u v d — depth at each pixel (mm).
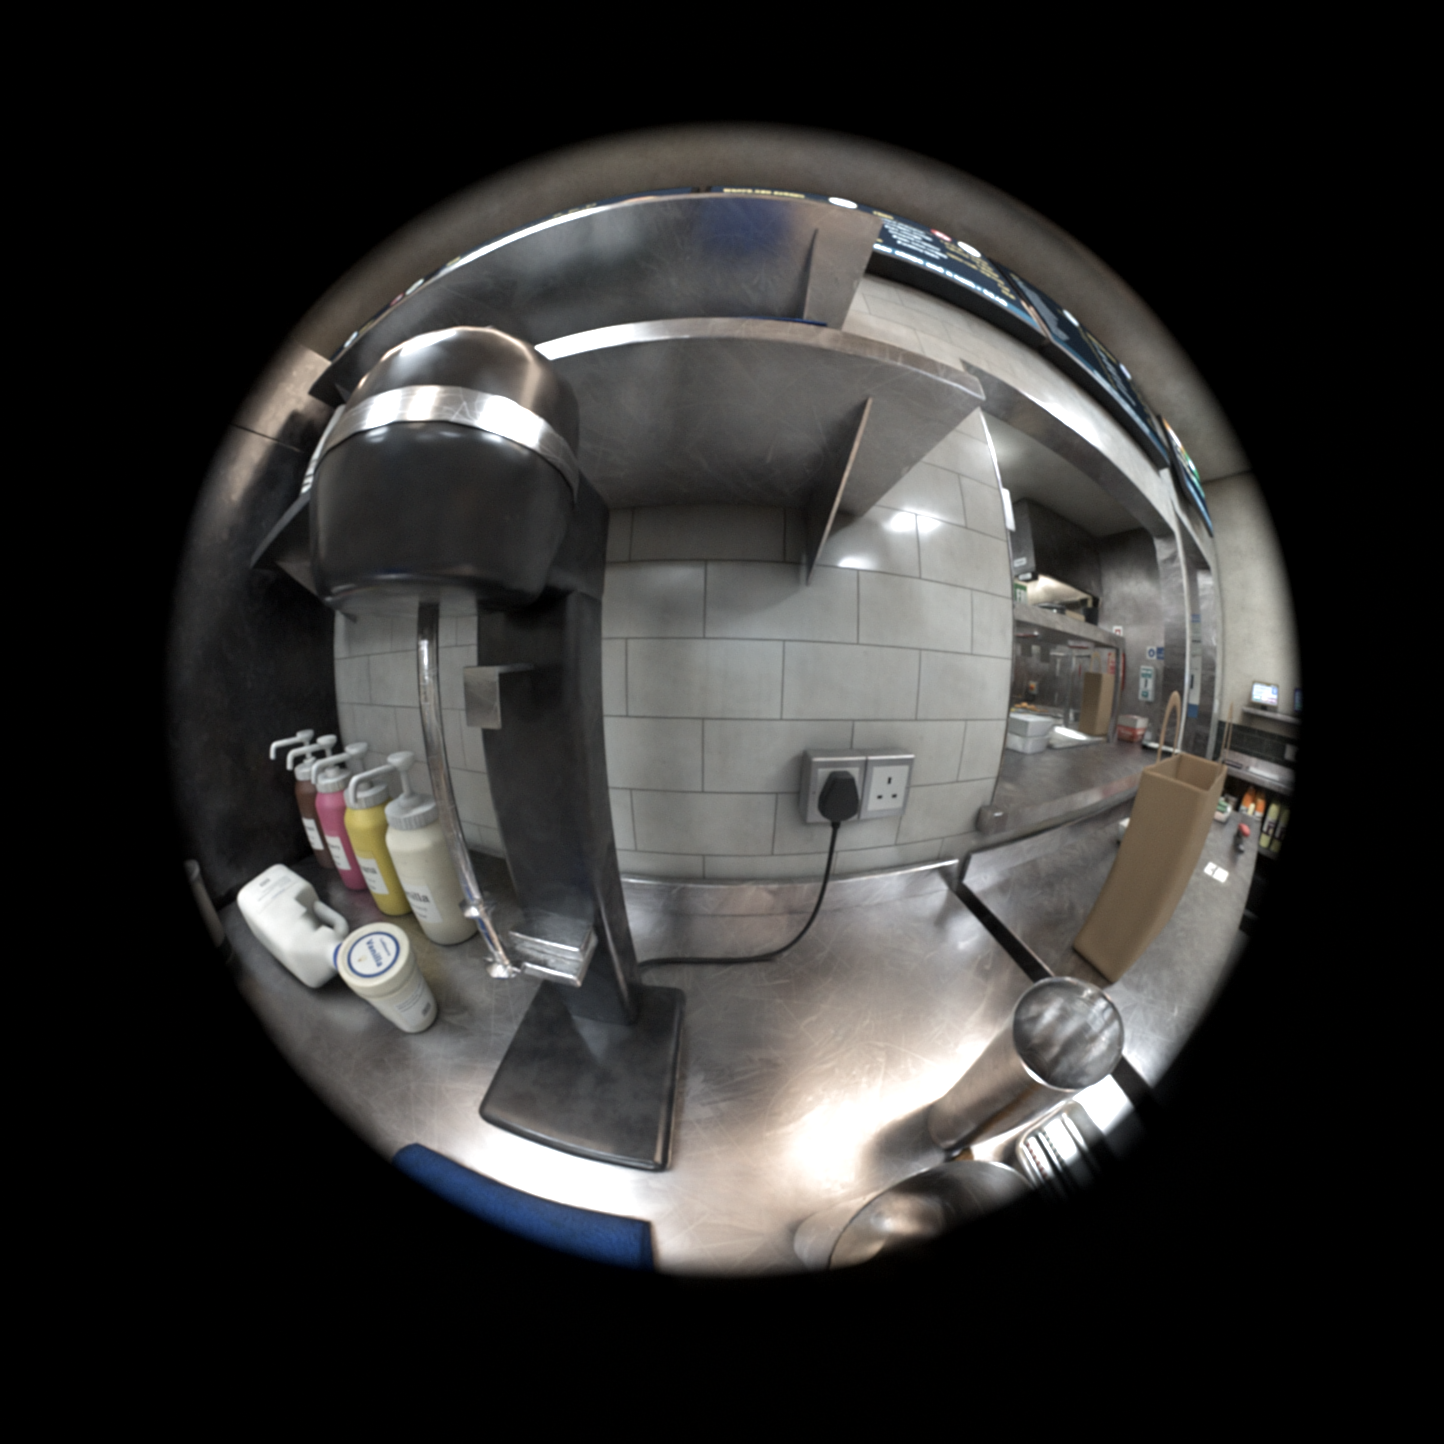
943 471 372
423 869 252
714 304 272
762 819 434
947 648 408
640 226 109
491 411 55
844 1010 252
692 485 324
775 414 197
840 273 186
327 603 53
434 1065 94
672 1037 206
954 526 385
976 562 392
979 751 430
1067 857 414
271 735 205
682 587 394
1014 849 443
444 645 394
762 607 399
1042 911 310
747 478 307
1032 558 1615
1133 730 654
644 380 155
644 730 416
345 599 55
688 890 425
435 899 258
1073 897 305
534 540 93
